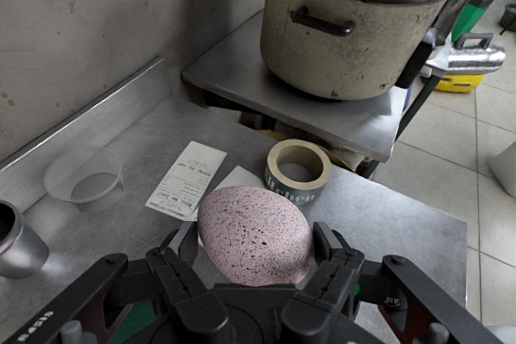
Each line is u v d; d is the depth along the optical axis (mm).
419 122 1995
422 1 443
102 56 413
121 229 390
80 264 356
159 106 553
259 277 141
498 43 2974
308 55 495
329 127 537
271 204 151
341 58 478
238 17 733
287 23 486
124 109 481
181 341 75
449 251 422
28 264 324
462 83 2180
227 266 147
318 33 460
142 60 489
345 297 91
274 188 432
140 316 323
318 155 451
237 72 618
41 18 319
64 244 369
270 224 142
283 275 142
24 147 361
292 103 571
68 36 356
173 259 117
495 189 1672
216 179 459
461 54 2041
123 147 480
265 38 566
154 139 498
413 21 439
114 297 115
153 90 528
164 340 76
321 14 438
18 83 326
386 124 561
